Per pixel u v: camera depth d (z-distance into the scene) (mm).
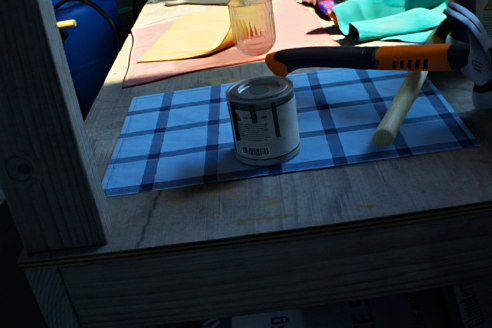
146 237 590
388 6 1058
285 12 1217
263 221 586
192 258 582
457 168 617
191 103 866
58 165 541
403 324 1017
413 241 579
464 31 819
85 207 563
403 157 653
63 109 515
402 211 566
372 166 646
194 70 985
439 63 705
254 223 586
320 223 570
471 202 561
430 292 1143
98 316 617
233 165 689
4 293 1058
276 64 876
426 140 676
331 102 801
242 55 1016
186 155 727
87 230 576
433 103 757
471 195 571
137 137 794
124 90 959
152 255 580
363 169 644
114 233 604
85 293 602
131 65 1058
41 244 583
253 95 664
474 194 572
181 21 1258
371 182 619
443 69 711
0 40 483
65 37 2115
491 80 685
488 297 1057
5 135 525
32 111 515
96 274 590
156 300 607
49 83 503
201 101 867
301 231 570
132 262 583
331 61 808
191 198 642
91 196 558
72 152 535
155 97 908
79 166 542
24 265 584
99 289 599
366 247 580
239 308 614
